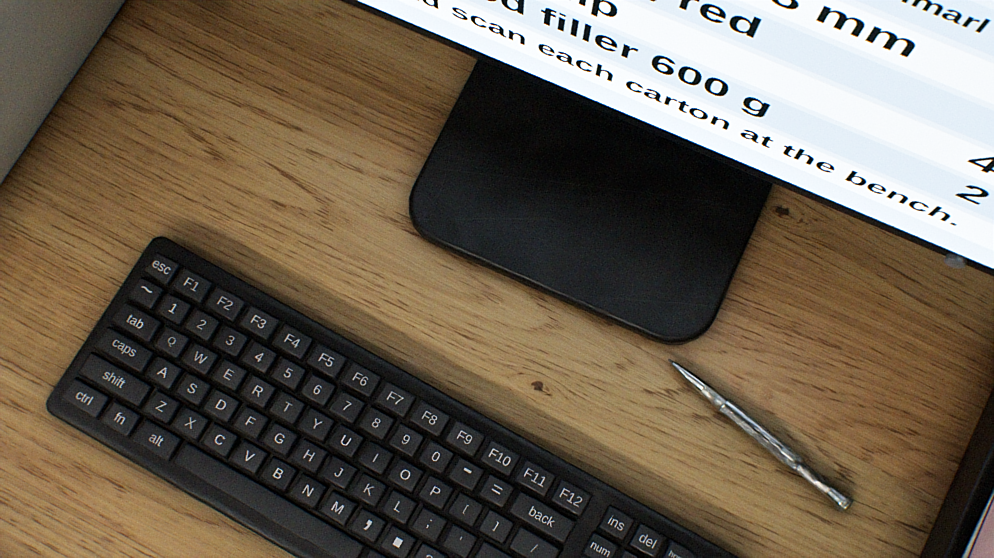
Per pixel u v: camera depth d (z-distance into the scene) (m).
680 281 0.818
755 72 0.617
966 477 0.775
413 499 0.776
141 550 0.781
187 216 0.838
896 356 0.822
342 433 0.779
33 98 0.817
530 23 0.672
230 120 0.856
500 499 0.769
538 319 0.824
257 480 0.779
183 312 0.796
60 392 0.791
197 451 0.777
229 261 0.830
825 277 0.835
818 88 0.605
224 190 0.843
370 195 0.844
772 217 0.845
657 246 0.824
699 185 0.835
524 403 0.809
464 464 0.774
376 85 0.865
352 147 0.853
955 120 0.578
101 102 0.858
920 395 0.815
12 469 0.792
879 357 0.821
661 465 0.800
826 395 0.814
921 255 0.840
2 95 0.782
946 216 0.671
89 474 0.792
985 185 0.622
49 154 0.847
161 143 0.851
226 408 0.782
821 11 0.544
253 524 0.773
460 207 0.828
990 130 0.573
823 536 0.791
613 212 0.829
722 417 0.809
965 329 0.827
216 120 0.856
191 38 0.871
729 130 0.688
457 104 0.848
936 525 0.785
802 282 0.834
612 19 0.630
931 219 0.682
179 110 0.857
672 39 0.622
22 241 0.831
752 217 0.830
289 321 0.800
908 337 0.825
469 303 0.826
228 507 0.775
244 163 0.848
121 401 0.790
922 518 0.795
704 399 0.812
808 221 0.845
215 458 0.779
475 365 0.815
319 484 0.772
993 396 0.804
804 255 0.839
